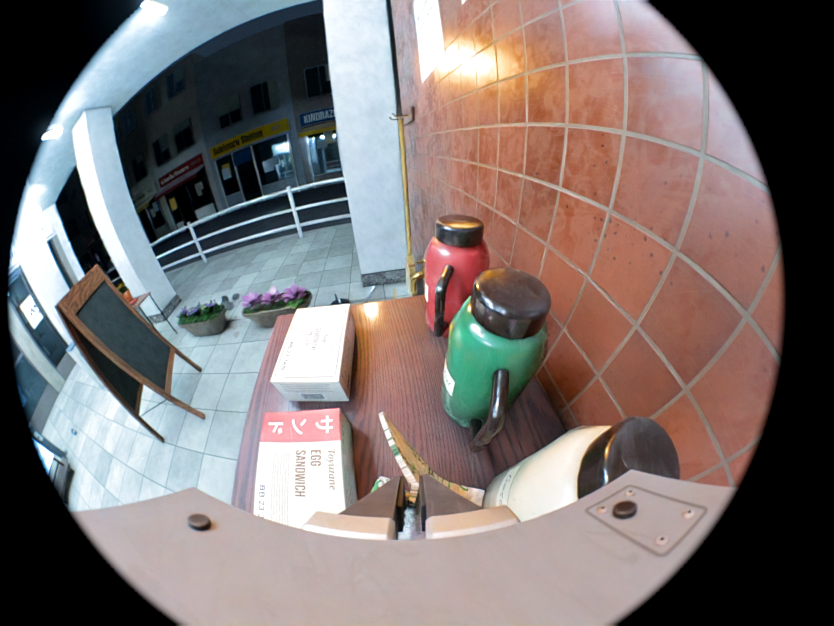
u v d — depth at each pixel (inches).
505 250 13.65
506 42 5.93
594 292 6.80
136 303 44.87
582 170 5.93
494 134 11.11
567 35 2.84
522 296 5.92
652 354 4.05
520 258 12.07
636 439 2.18
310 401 11.41
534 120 7.37
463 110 13.74
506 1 3.71
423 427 9.96
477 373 6.69
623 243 5.00
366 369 13.03
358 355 13.91
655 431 2.06
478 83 10.28
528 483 3.82
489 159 12.71
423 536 3.06
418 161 32.47
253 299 57.66
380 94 40.13
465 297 11.92
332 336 12.40
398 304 17.55
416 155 32.91
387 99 41.18
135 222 50.45
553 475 3.25
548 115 6.39
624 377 5.23
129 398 23.65
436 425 9.97
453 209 21.97
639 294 4.60
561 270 8.70
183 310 56.27
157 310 66.15
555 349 9.67
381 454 9.01
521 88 7.06
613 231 5.34
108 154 25.49
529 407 9.87
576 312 8.00
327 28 25.85
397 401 11.24
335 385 10.29
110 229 37.95
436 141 21.99
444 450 8.91
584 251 7.04
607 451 2.33
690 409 2.17
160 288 68.47
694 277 2.41
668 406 3.06
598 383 6.60
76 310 11.59
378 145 48.74
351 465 8.14
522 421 9.35
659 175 2.82
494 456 8.27
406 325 15.69
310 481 6.35
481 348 6.38
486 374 6.44
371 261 70.00
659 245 3.53
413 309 16.95
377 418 10.53
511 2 3.55
